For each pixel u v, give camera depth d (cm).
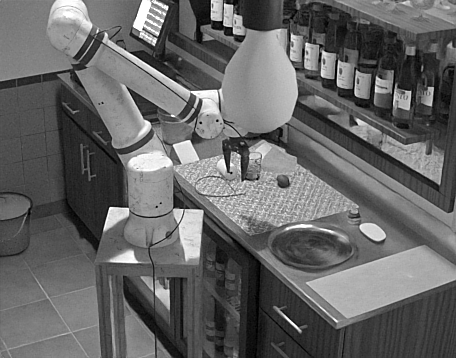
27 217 472.2
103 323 308.3
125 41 499.3
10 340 406.2
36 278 456.2
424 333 299.1
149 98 291.1
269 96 88.2
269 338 319.5
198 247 306.6
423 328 297.6
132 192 300.8
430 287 291.0
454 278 296.3
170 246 306.7
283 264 303.2
